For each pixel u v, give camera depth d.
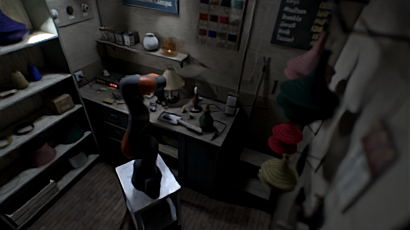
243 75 1.975
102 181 2.380
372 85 0.890
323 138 1.320
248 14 1.667
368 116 0.839
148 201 1.516
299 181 1.559
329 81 1.246
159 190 1.589
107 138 2.485
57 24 1.898
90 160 2.453
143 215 1.786
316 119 0.987
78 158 2.290
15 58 1.681
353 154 0.833
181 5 1.847
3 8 1.521
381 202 0.603
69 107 1.986
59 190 2.135
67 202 2.166
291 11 1.528
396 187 0.563
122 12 2.136
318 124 1.542
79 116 2.226
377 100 0.809
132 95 1.321
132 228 2.002
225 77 2.066
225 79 2.078
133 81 1.289
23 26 1.472
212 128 1.918
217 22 1.789
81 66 2.270
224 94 2.181
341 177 0.873
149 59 2.331
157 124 1.929
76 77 2.215
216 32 1.841
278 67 1.801
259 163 2.175
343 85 1.264
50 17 1.575
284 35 1.634
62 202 2.163
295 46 1.645
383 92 0.784
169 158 2.359
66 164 2.391
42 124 1.821
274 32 1.651
